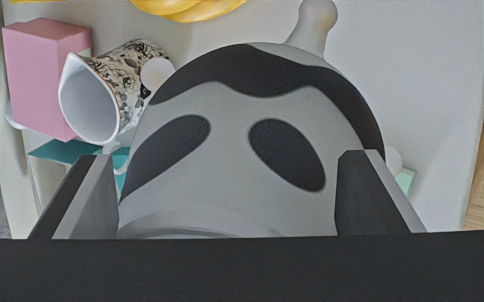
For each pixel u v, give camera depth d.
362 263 0.079
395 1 0.468
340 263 0.079
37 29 0.635
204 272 0.078
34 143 0.786
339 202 0.146
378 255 0.080
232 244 0.083
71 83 0.591
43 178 0.740
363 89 0.515
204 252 0.082
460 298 0.072
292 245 0.083
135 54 0.588
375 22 0.484
